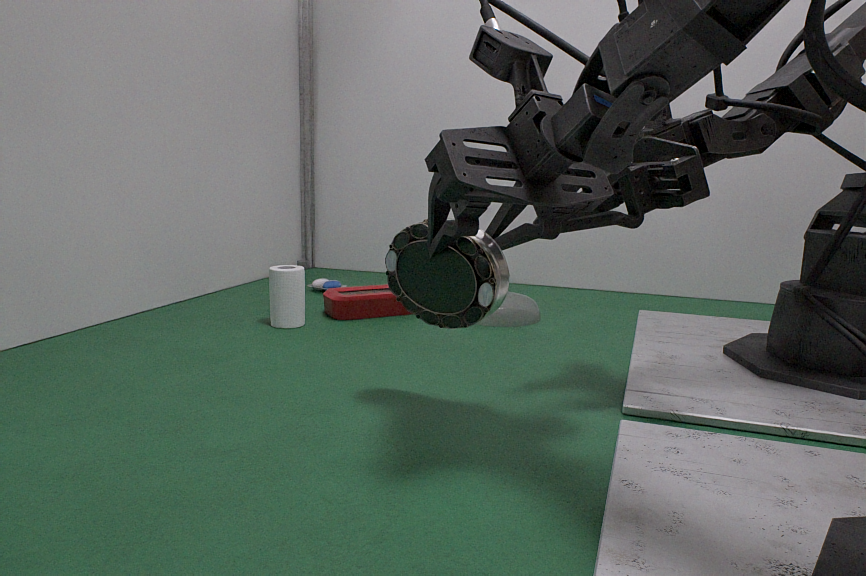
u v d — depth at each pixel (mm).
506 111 1146
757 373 658
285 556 357
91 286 823
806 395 604
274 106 1173
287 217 1244
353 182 1263
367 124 1234
